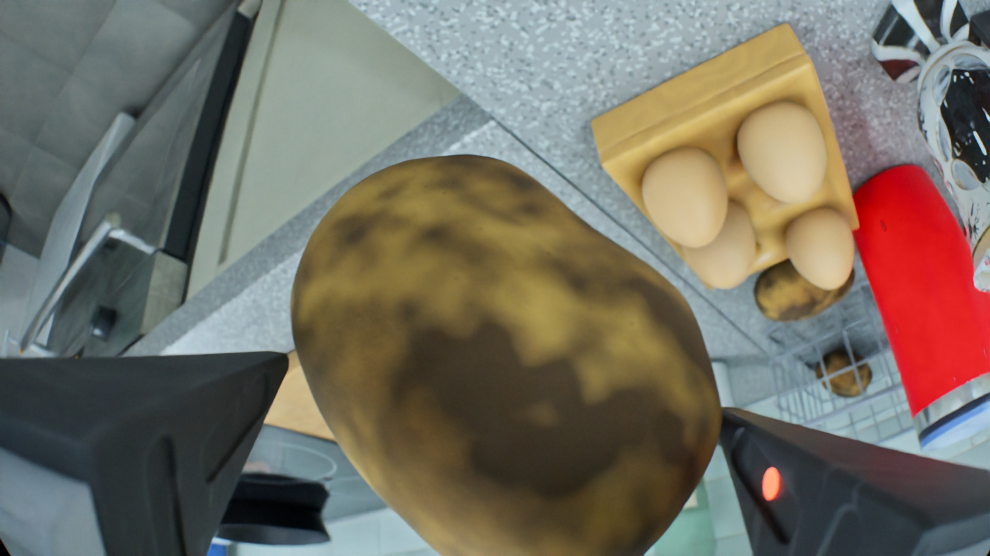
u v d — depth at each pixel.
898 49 0.278
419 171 0.110
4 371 0.052
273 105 0.704
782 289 0.437
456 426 0.080
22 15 1.085
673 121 0.295
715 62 0.295
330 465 0.801
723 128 0.294
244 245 0.577
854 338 0.621
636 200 0.336
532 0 0.264
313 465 0.797
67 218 1.317
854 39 0.289
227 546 1.349
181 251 0.670
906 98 0.327
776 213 0.358
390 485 0.087
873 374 0.685
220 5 1.199
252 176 0.655
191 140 0.729
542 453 0.077
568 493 0.076
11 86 1.242
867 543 0.055
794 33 0.286
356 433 0.091
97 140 1.455
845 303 0.551
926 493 0.053
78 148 1.465
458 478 0.079
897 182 0.371
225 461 0.077
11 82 1.232
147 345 0.542
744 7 0.272
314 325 0.097
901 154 0.371
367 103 0.541
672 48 0.292
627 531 0.078
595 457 0.078
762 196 0.342
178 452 0.062
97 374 0.063
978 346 0.294
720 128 0.294
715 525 0.738
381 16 0.264
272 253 0.430
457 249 0.092
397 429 0.085
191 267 0.682
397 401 0.085
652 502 0.079
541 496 0.076
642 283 0.096
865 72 0.309
